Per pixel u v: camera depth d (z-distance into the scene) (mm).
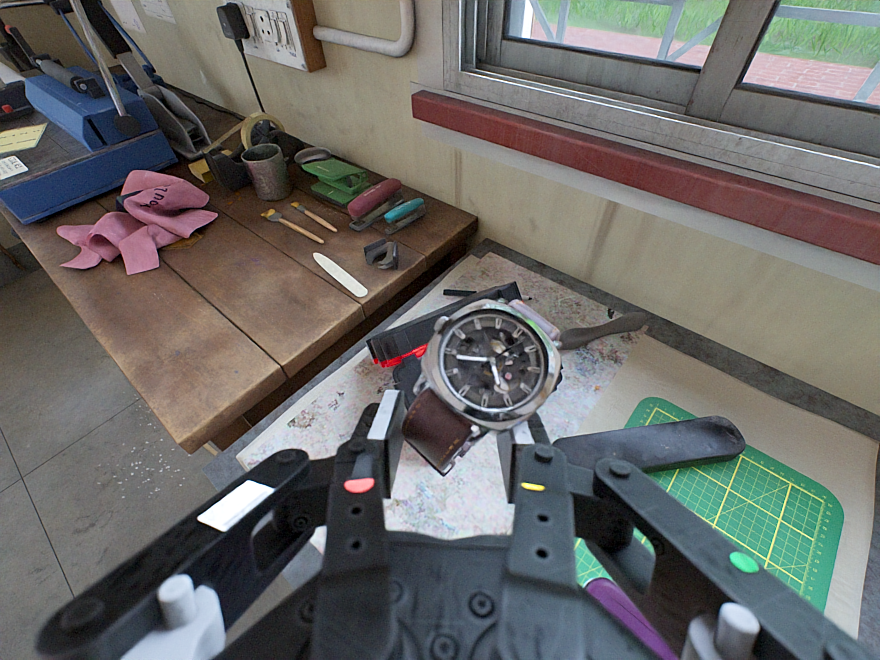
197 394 519
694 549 80
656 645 319
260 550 103
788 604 69
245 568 91
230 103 1144
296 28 714
